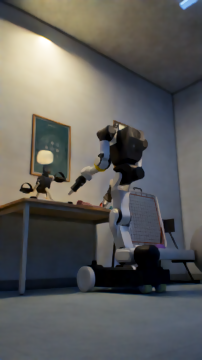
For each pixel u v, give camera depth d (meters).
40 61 3.718
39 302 1.833
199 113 5.042
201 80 5.120
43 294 2.416
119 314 1.303
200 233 3.796
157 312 1.345
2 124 3.217
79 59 4.163
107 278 2.483
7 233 3.011
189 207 4.889
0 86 3.294
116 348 0.747
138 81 4.945
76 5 3.637
